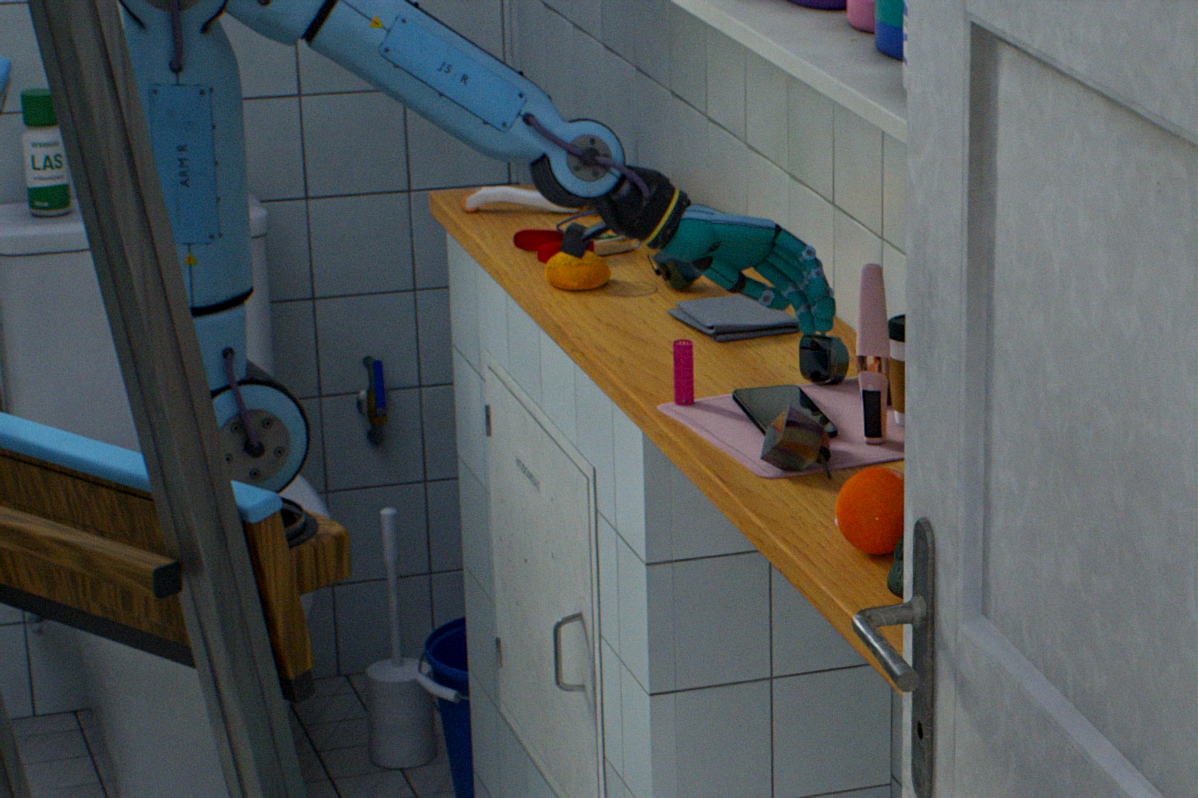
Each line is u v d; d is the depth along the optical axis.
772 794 3.517
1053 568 2.203
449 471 4.917
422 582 4.965
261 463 2.856
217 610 2.704
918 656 2.451
